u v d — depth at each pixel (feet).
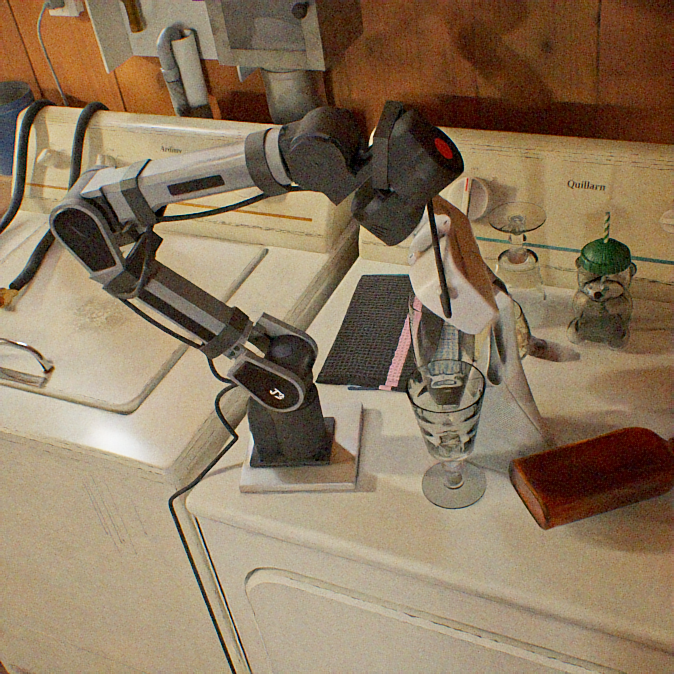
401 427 3.879
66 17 6.015
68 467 4.243
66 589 5.161
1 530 5.021
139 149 5.377
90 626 5.359
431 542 3.399
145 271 3.176
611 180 4.268
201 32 5.622
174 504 4.049
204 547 3.946
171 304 3.376
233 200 5.137
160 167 3.073
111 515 4.366
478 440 3.663
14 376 4.464
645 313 4.231
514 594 3.194
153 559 4.473
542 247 4.437
